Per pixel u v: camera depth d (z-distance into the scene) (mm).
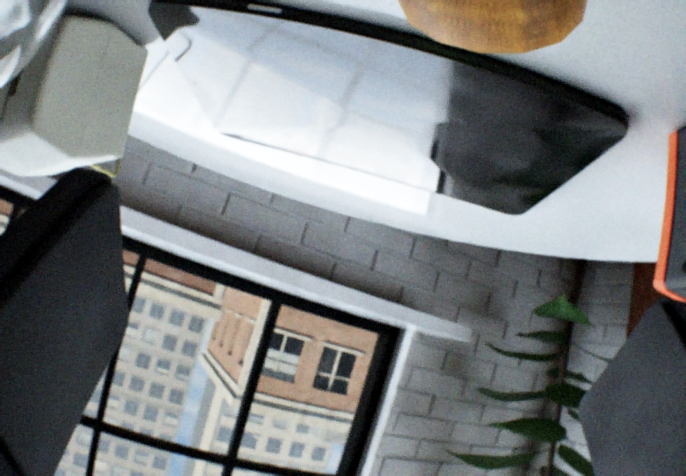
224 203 1206
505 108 211
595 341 1533
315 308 1360
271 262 1011
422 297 1417
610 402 71
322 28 193
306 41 206
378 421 1376
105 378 1106
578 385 1519
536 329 1624
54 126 211
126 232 1023
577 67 173
